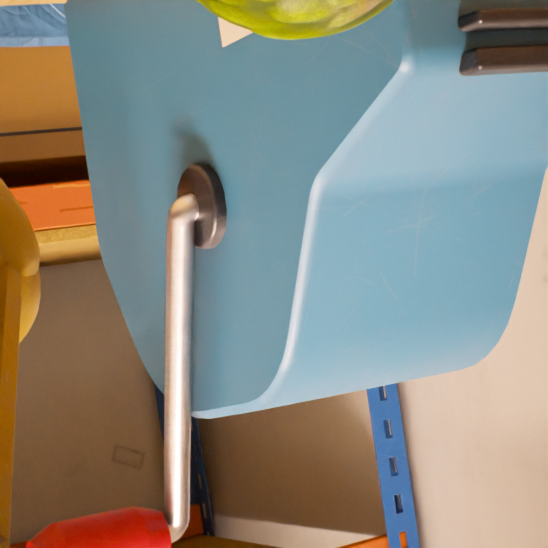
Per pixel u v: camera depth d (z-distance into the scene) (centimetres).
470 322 58.4
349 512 153.0
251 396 57.3
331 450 154.6
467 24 45.4
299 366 54.8
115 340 177.6
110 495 175.4
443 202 54.3
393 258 54.4
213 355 59.9
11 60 126.2
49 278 173.6
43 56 128.0
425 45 45.1
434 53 45.3
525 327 124.5
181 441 60.8
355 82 47.7
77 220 123.1
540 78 48.6
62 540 58.8
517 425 127.0
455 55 45.8
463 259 56.4
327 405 154.2
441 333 57.9
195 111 58.5
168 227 58.1
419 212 53.9
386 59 45.9
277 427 164.1
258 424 167.8
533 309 123.3
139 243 65.2
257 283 55.6
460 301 57.4
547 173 119.6
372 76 46.8
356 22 38.3
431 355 58.7
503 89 48.5
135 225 65.3
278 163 53.0
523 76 48.0
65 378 173.6
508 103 49.7
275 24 37.4
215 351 59.6
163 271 63.2
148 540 60.5
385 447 137.8
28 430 170.4
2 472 12.0
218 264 58.4
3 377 12.6
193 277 59.1
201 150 58.5
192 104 58.7
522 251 57.9
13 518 168.4
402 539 138.3
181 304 58.8
